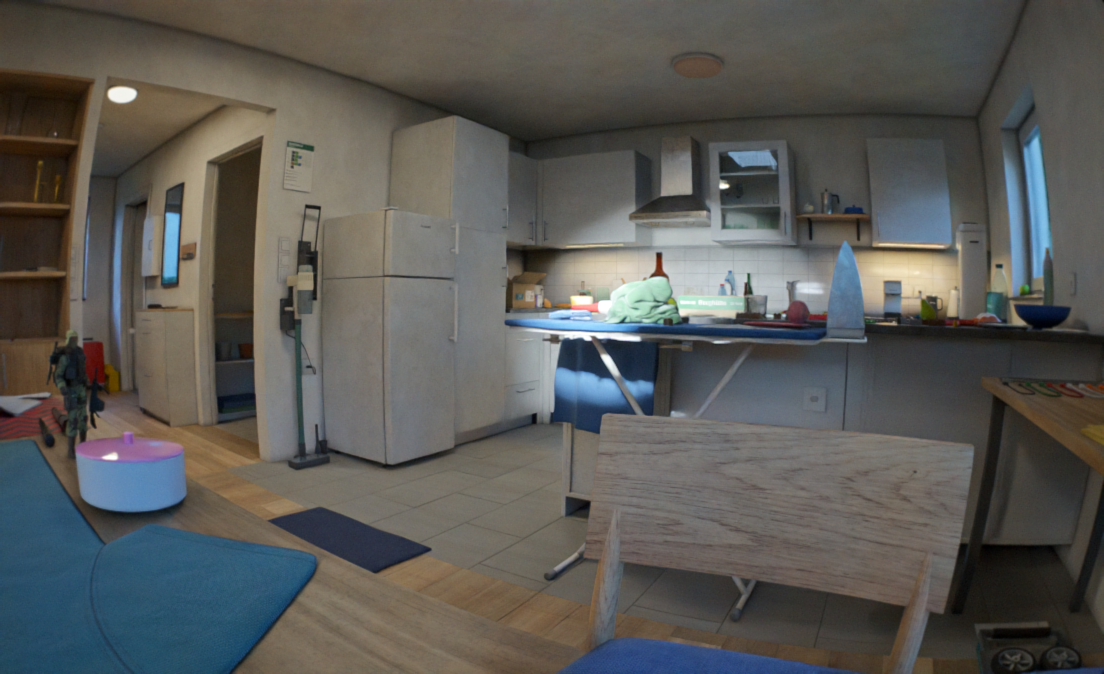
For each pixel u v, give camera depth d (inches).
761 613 62.41
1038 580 53.14
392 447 124.39
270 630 11.06
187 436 140.45
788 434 21.74
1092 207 53.46
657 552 23.45
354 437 130.80
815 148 155.29
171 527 15.82
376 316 124.76
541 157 205.68
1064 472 55.53
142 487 16.06
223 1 86.39
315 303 134.94
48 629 7.96
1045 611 45.13
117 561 12.24
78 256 82.03
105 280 208.99
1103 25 35.69
